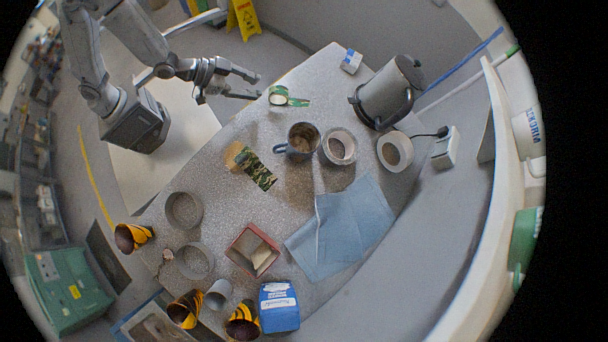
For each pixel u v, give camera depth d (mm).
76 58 132
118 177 551
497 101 64
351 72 498
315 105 479
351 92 491
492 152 141
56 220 956
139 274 1160
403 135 351
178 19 1794
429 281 172
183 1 1398
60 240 931
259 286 385
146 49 188
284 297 298
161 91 622
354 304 293
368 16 765
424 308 136
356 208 419
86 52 134
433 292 145
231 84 1507
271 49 1600
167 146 573
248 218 421
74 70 153
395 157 418
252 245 404
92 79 204
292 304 271
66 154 1395
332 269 388
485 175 160
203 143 574
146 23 150
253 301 373
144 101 424
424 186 384
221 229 415
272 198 430
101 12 83
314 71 504
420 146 459
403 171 442
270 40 1631
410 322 137
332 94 487
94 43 139
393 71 289
